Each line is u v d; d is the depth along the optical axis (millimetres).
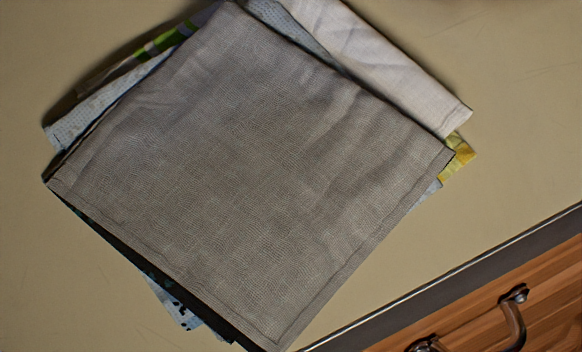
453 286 678
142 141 695
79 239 682
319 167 682
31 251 679
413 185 680
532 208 684
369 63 721
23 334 653
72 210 689
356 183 678
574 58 736
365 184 678
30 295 665
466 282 684
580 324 970
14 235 685
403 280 663
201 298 651
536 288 850
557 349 998
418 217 683
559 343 998
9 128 722
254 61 719
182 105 706
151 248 668
